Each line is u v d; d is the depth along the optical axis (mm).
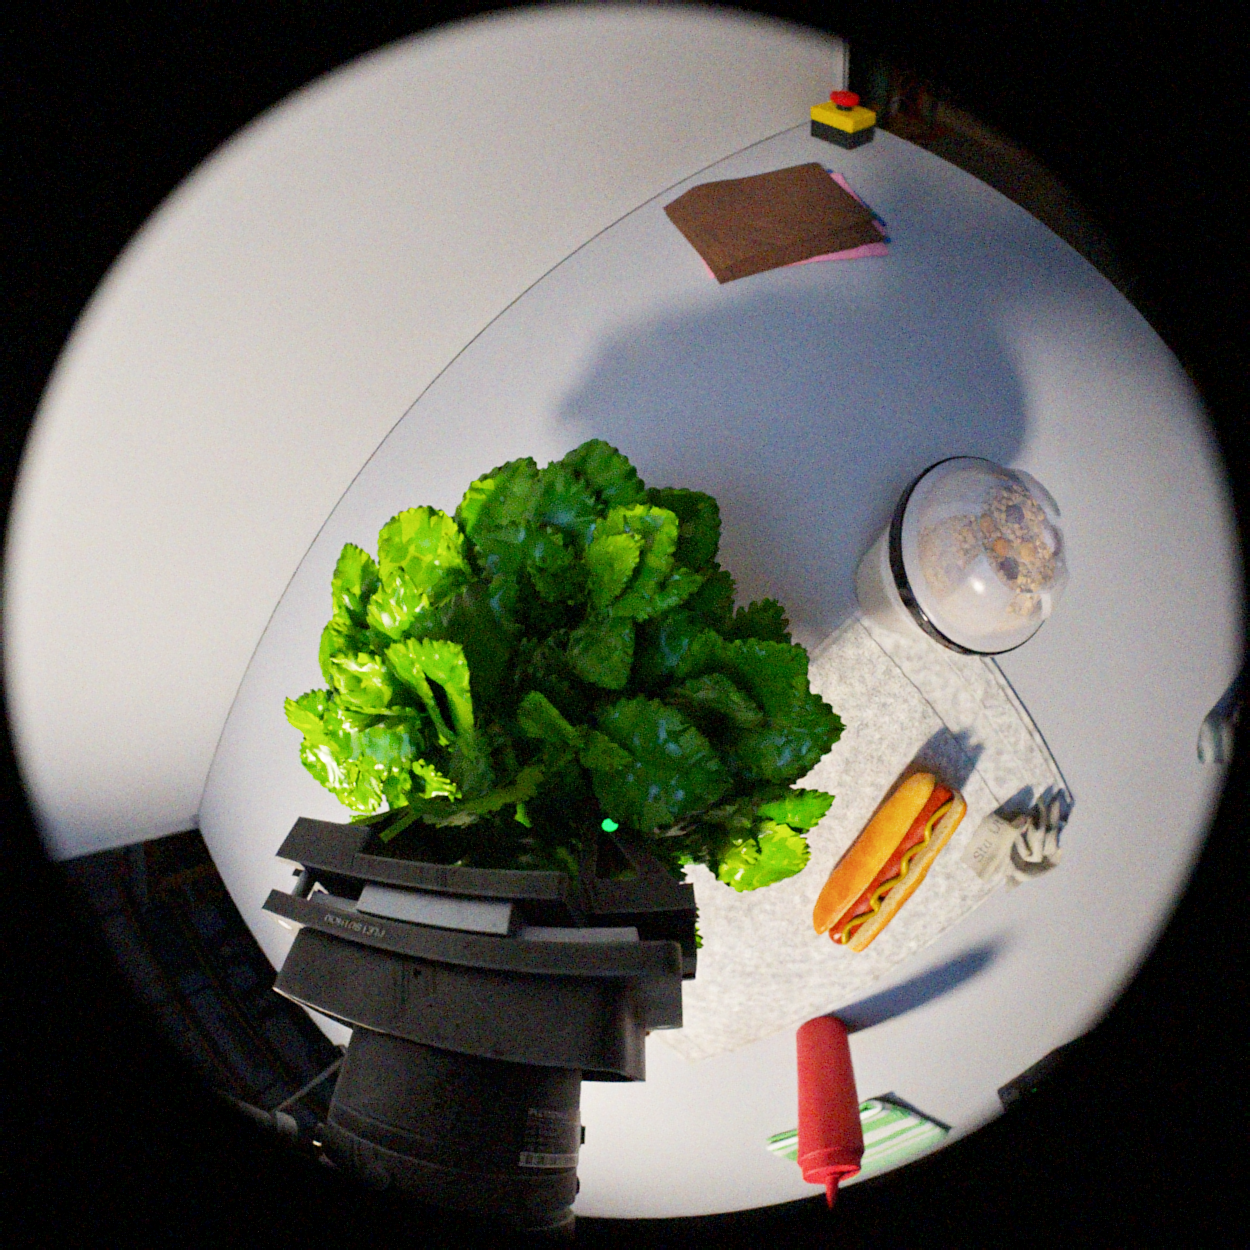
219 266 149
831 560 297
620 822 114
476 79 140
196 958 1271
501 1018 54
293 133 102
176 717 415
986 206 235
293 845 85
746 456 318
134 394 159
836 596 295
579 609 186
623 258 358
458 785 129
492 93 159
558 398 366
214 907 1746
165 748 421
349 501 438
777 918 286
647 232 353
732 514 319
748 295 321
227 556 357
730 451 321
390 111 132
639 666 150
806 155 302
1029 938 212
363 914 73
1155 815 174
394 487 416
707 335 330
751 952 289
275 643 473
